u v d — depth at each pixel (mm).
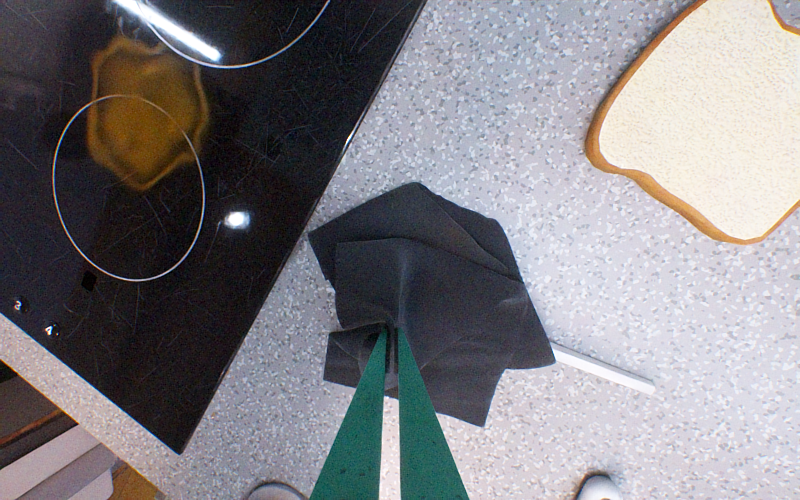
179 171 251
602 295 207
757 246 187
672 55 174
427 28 209
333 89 220
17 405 1139
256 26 226
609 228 201
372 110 222
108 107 257
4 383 1272
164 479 298
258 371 264
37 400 1168
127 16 245
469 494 240
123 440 302
